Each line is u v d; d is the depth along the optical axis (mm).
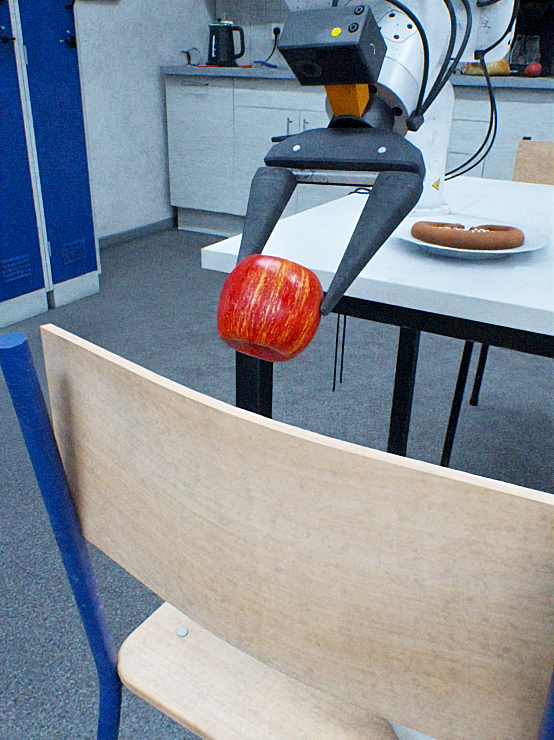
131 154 3694
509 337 731
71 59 2565
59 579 1351
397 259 819
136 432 426
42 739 1036
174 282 3140
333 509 347
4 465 1719
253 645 421
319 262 800
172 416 394
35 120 2486
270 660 417
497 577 319
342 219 1018
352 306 813
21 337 437
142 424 418
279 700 582
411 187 497
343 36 470
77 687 1122
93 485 490
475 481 308
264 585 395
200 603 439
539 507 296
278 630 403
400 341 1564
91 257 2897
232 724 560
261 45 3969
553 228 994
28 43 2386
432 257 831
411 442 1868
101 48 3338
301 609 386
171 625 656
